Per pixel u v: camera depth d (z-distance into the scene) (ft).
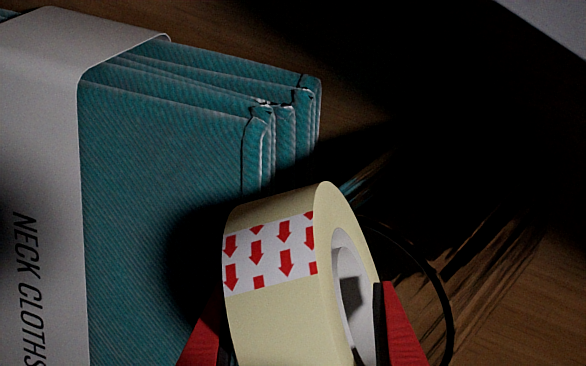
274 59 1.513
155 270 1.492
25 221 1.567
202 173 1.382
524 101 1.354
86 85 1.447
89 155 1.472
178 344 1.531
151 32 1.561
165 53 1.557
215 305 0.769
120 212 1.483
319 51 1.473
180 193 1.413
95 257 1.537
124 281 1.527
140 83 1.439
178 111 1.378
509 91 1.359
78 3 1.650
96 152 1.464
